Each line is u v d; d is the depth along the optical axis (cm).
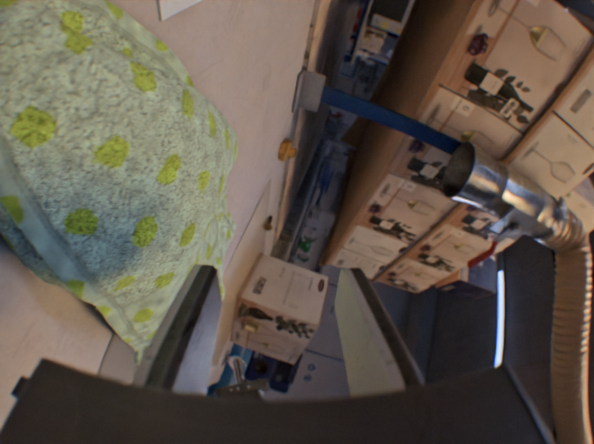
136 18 8.9
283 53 32.4
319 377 395.3
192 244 14.1
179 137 9.9
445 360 321.0
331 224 544.1
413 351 369.9
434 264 92.5
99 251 8.5
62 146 5.6
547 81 30.3
